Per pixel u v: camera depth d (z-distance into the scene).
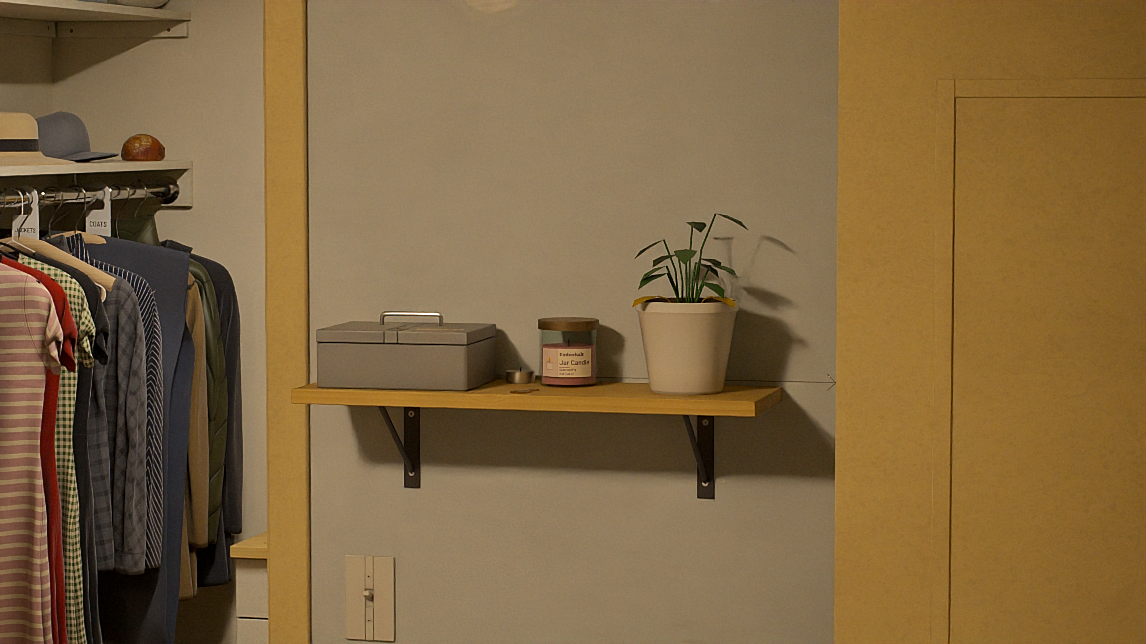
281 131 3.512
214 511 6.000
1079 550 3.072
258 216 6.229
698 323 3.246
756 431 3.392
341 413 3.533
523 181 3.446
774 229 3.368
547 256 3.445
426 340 3.318
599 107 3.414
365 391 3.321
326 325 3.529
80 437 5.401
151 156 6.120
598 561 3.458
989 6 3.049
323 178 3.515
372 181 3.498
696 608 3.429
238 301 6.257
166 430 5.683
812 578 3.388
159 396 5.645
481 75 3.450
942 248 3.078
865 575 3.129
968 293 3.079
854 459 3.122
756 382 3.388
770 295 3.375
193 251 6.276
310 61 3.508
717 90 3.373
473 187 3.464
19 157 5.593
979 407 3.085
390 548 3.529
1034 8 3.038
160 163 6.073
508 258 3.459
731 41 3.364
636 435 3.433
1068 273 3.052
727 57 3.367
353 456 3.533
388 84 3.483
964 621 3.108
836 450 3.126
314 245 3.525
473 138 3.459
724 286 3.389
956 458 3.096
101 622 5.831
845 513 3.129
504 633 3.498
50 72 6.324
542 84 3.430
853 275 3.106
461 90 3.458
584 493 3.456
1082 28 3.028
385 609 3.532
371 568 3.532
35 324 5.157
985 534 3.095
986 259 3.071
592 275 3.432
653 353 3.275
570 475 3.459
